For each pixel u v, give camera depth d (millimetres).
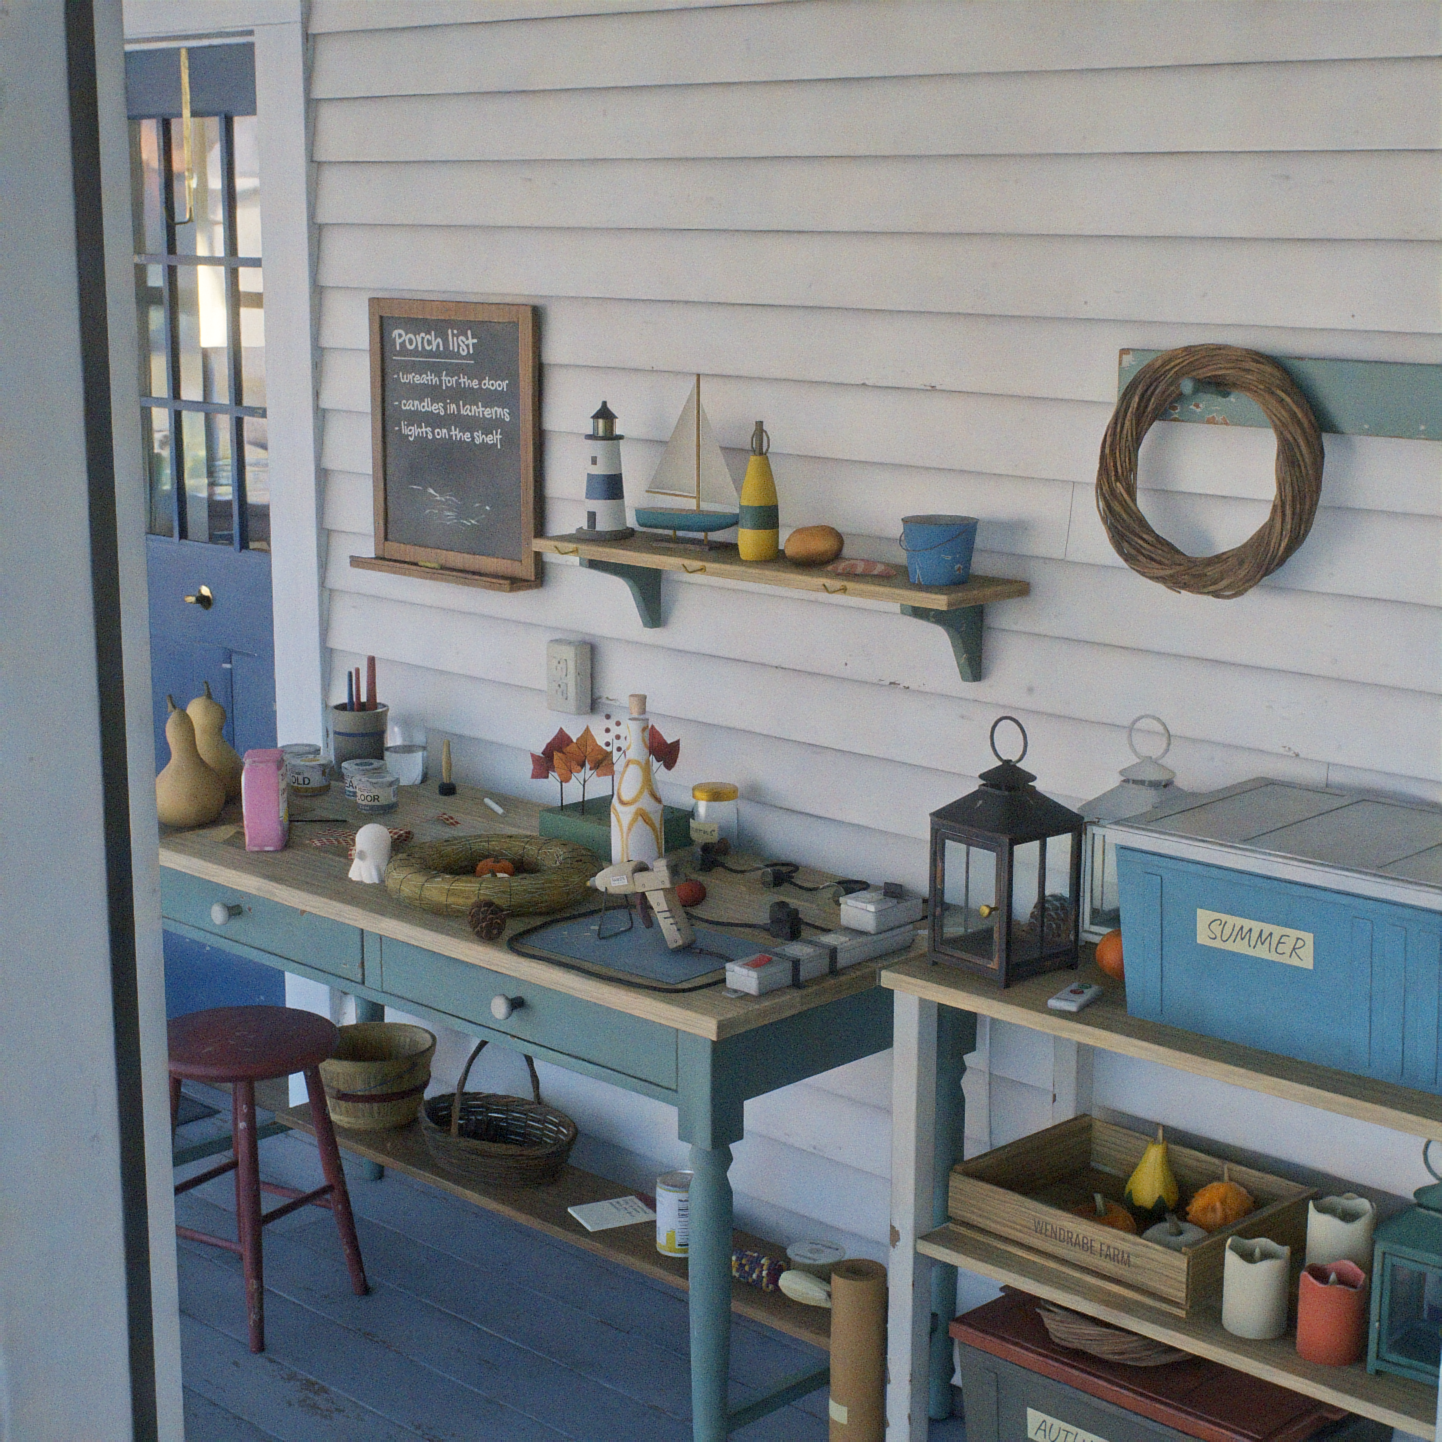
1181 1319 2996
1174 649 3335
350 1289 4133
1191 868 2888
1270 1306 2937
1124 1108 3503
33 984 1394
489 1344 3936
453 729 4398
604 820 3874
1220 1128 3398
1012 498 3497
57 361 1349
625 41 3883
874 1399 3306
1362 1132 3253
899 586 3429
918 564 3441
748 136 3729
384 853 3731
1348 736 3179
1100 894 3323
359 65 4326
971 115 3447
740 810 3955
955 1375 3801
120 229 1358
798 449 3745
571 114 3988
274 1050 3911
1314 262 3122
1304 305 3132
